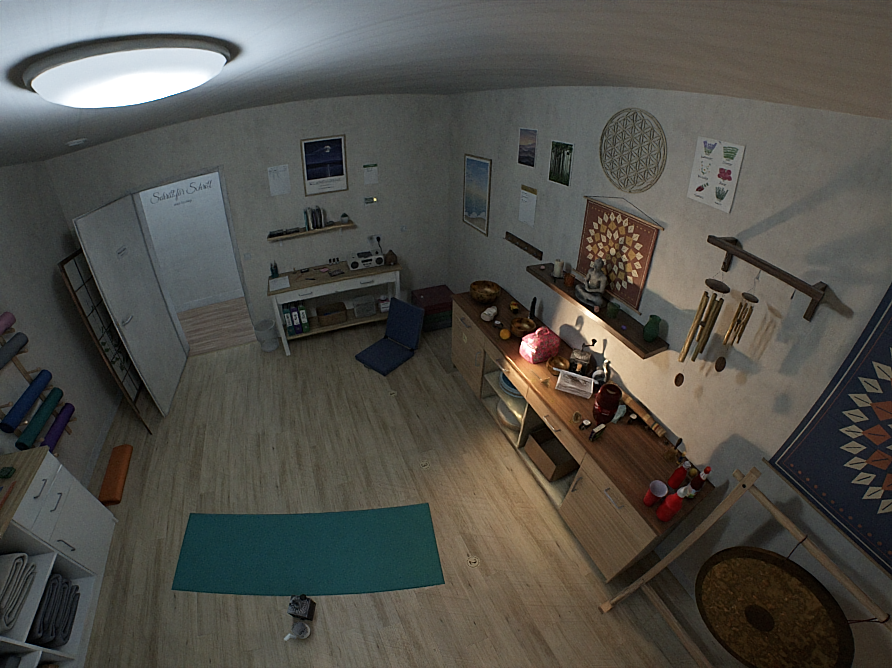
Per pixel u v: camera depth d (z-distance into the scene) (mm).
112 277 2118
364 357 3589
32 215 1752
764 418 1180
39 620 938
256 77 1222
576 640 1486
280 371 3447
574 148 1966
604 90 1585
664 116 1318
